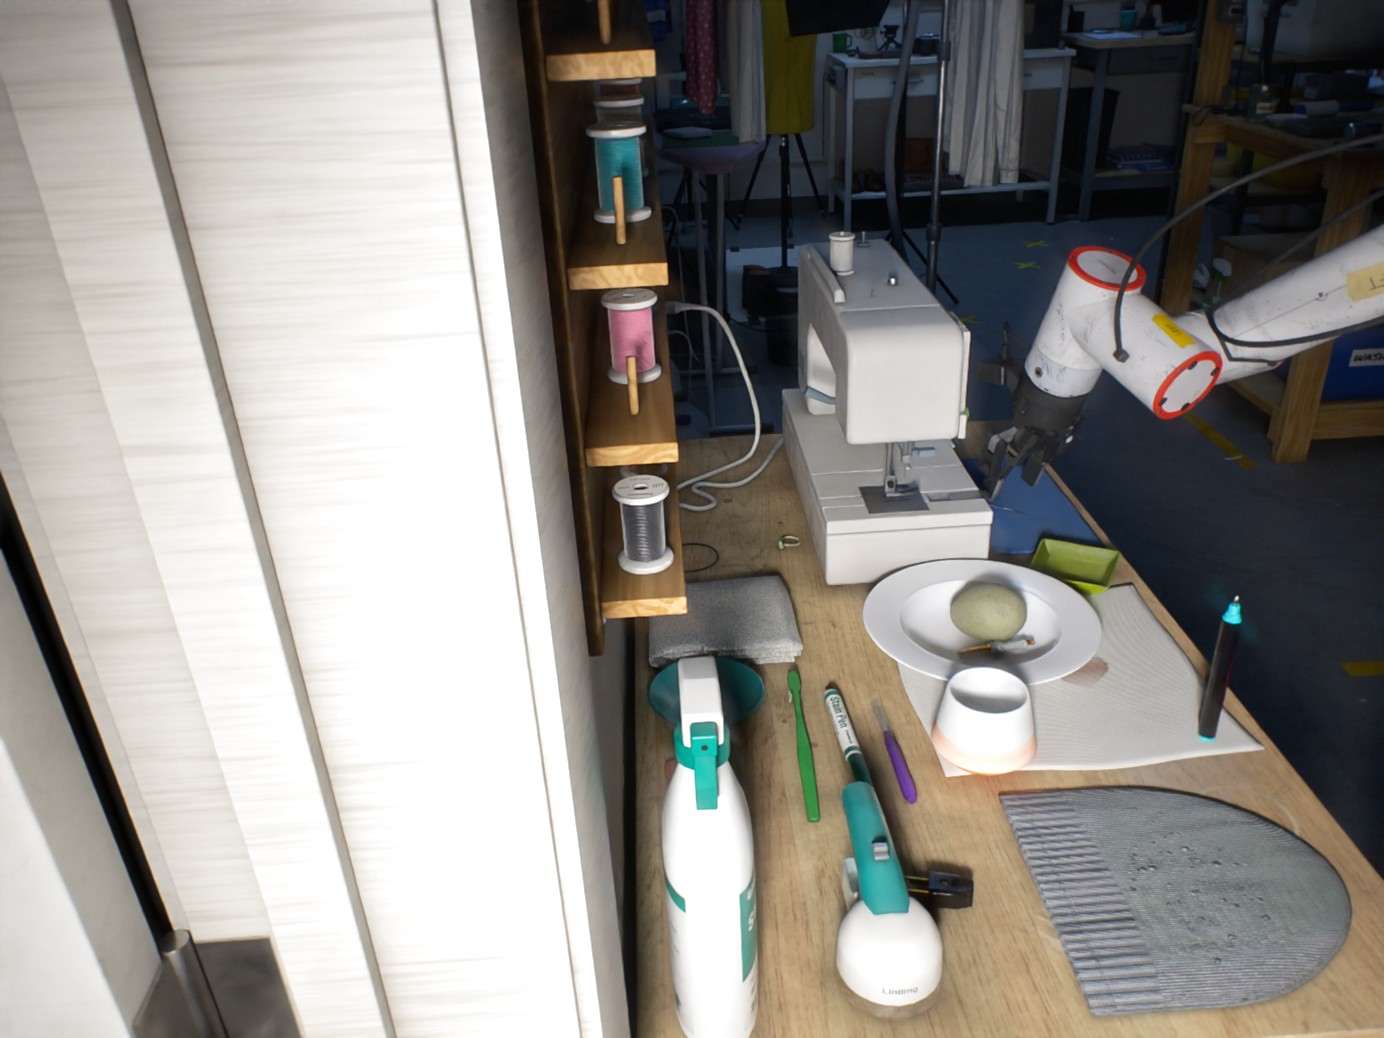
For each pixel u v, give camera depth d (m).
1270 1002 0.735
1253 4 3.949
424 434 0.349
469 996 0.470
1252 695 2.268
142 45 0.293
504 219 0.329
